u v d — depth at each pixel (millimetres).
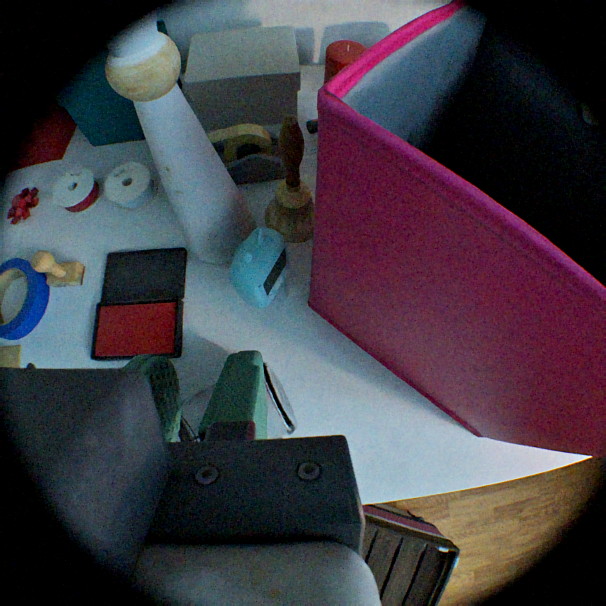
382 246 154
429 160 96
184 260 374
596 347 107
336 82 108
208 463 51
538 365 146
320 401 341
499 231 98
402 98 171
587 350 112
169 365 112
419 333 213
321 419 335
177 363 346
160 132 210
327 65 425
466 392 247
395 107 172
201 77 363
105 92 342
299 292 377
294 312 370
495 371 184
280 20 435
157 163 242
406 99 178
